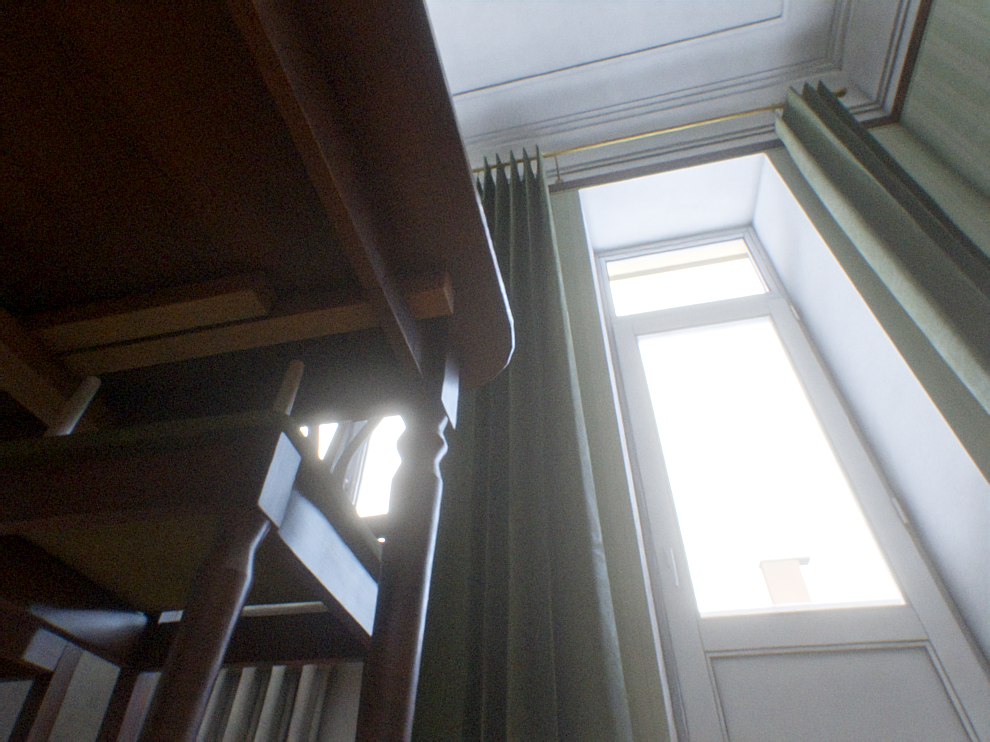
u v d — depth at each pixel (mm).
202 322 760
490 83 3021
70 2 543
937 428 1705
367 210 631
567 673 1293
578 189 3007
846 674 1647
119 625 803
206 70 581
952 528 1681
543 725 1283
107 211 698
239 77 585
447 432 1853
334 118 576
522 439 1770
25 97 605
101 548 701
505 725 1309
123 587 787
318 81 550
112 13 548
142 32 559
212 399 876
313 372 864
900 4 2571
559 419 1742
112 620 793
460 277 755
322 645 785
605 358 2146
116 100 605
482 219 697
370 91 592
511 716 1170
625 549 1627
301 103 506
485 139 3223
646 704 1356
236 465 506
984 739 1473
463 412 1949
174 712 377
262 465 500
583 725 1189
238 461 509
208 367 885
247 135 627
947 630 1647
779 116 2709
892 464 1960
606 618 1343
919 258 1870
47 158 652
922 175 2443
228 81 588
